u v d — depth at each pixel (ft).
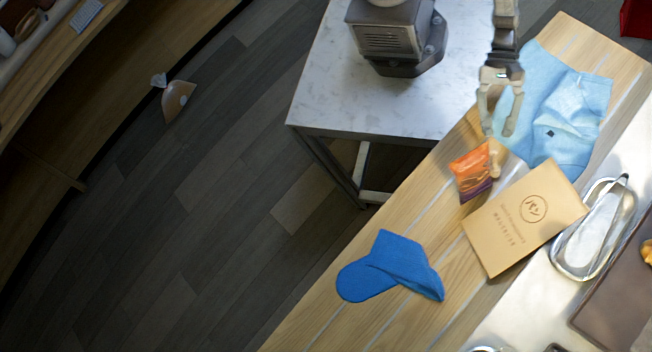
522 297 2.691
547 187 2.948
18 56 3.812
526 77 3.559
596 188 2.964
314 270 5.403
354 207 5.800
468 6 4.340
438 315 2.784
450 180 3.200
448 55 4.081
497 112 3.397
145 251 5.354
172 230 5.531
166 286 5.154
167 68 6.334
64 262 5.120
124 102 5.830
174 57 6.362
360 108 3.835
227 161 6.051
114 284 5.073
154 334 4.818
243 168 6.008
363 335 2.706
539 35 3.773
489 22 4.252
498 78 2.992
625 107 3.476
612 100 3.502
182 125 6.309
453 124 3.773
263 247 5.505
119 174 5.884
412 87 3.930
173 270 5.266
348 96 3.887
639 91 3.541
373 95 3.893
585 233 2.869
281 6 7.377
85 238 5.347
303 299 2.794
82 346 4.554
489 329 2.600
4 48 3.679
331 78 3.971
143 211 5.631
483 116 3.065
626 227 2.824
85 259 5.191
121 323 4.821
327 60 4.060
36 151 4.570
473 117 3.427
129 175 5.886
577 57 3.677
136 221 5.551
